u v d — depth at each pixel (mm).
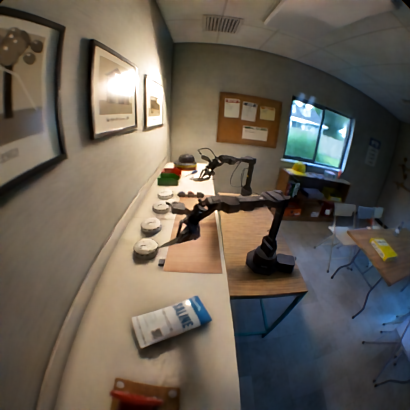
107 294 589
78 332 416
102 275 667
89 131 542
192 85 1964
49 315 321
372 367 585
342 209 1775
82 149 521
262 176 2704
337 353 876
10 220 233
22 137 233
